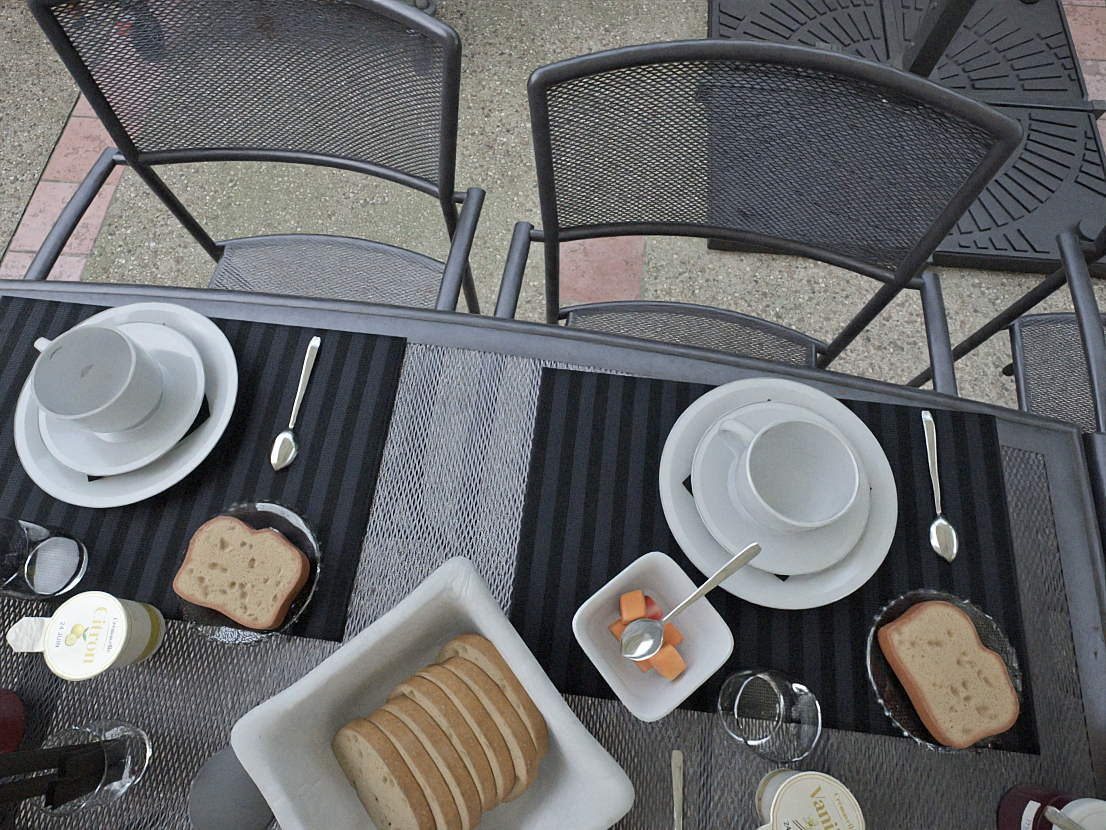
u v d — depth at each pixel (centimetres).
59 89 178.0
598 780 43.4
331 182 165.1
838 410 60.1
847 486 52.7
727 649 49.3
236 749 44.5
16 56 182.8
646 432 61.9
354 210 161.9
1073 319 101.4
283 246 107.7
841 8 178.1
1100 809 43.8
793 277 153.5
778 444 57.6
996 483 59.7
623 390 63.5
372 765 46.7
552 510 59.2
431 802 45.1
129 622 50.5
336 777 49.2
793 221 83.3
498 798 46.6
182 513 59.5
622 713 53.2
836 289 152.1
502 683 47.5
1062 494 59.4
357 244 107.8
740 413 59.2
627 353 65.1
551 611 56.0
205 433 60.4
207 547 55.2
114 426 57.0
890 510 56.7
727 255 155.9
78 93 177.3
